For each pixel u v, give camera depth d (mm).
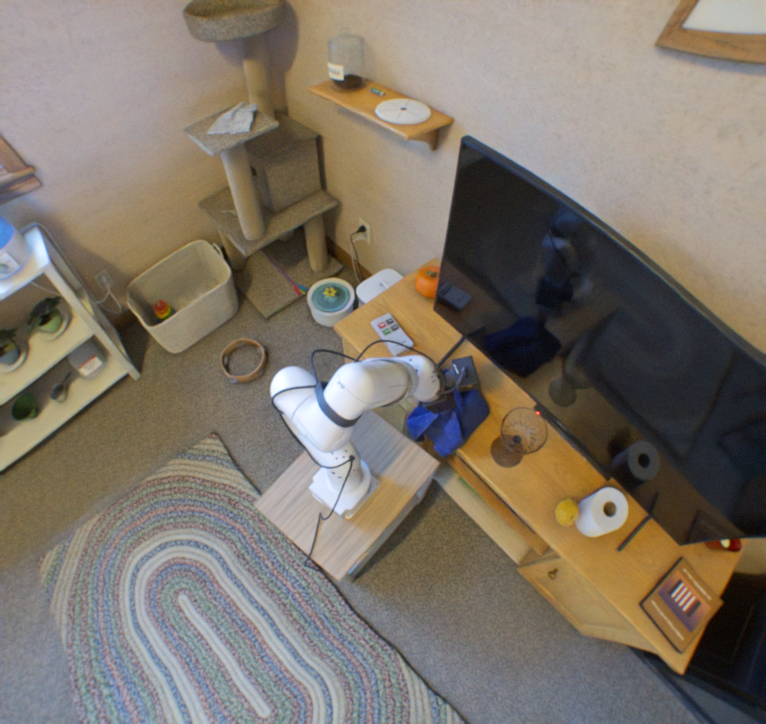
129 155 1405
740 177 587
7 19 972
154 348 1914
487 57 829
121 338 1941
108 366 1750
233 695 1184
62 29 1024
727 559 909
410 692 1198
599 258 672
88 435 1684
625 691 1182
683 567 892
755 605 908
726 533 728
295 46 1321
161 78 1271
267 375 1843
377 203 1615
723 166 596
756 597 921
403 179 1399
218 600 1362
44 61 1039
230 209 1733
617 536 962
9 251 1084
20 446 1539
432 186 1309
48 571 1359
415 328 1287
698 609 842
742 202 603
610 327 740
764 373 507
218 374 1845
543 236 750
